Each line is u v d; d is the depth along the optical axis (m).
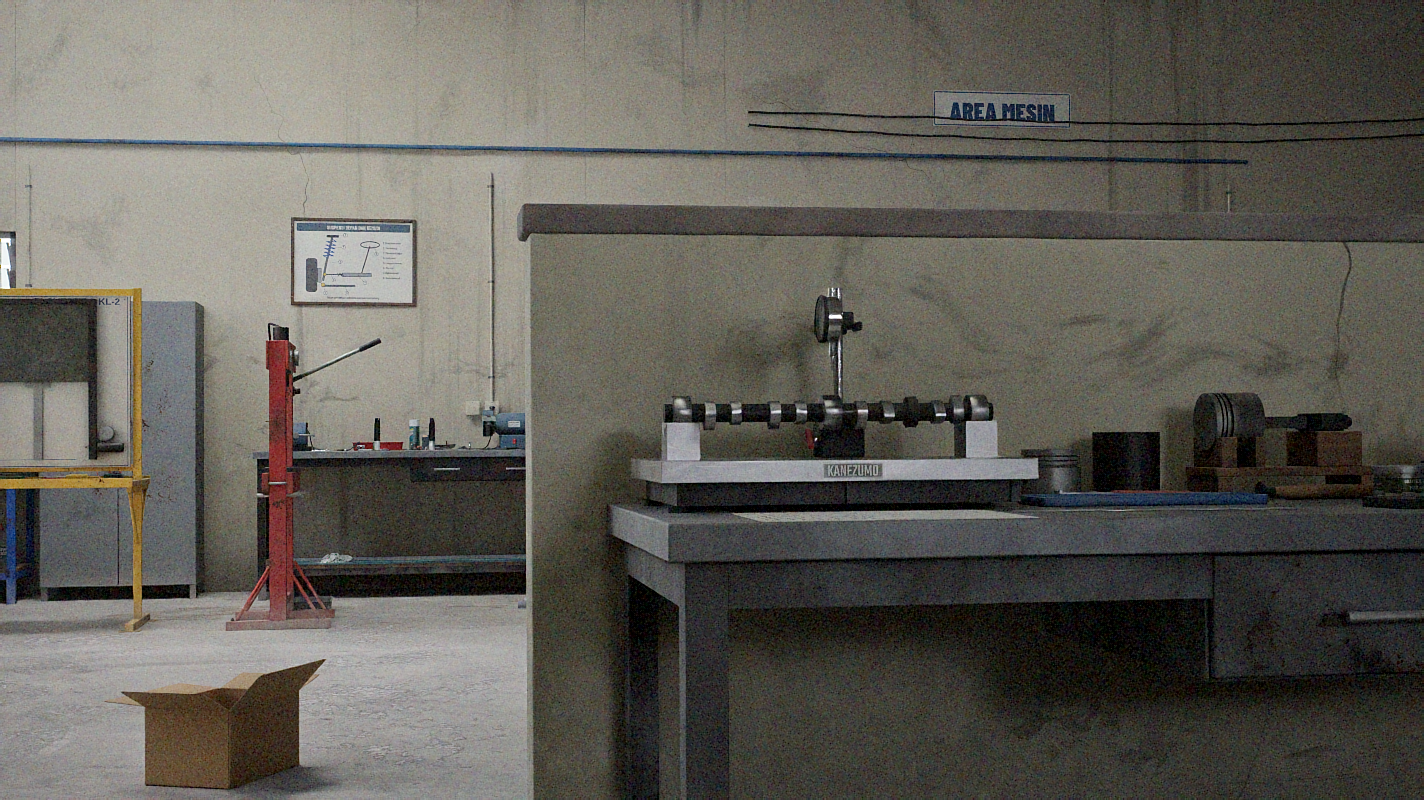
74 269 11.330
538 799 2.467
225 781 4.995
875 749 2.543
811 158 12.092
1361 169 12.719
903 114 12.198
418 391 11.654
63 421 9.309
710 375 2.515
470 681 7.172
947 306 2.571
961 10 12.275
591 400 2.488
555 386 2.480
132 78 11.405
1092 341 2.604
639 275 2.501
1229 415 2.478
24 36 11.306
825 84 12.116
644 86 11.921
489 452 11.005
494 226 11.750
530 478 2.485
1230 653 2.015
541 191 11.802
